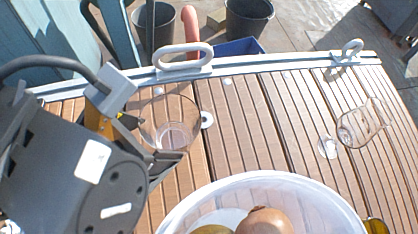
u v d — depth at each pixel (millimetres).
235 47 1170
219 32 1393
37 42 505
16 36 461
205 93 431
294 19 1520
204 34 1378
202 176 354
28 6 450
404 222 304
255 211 241
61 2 650
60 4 643
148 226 312
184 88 435
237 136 390
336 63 488
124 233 110
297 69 479
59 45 641
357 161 369
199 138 388
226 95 430
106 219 93
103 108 157
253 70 463
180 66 434
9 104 89
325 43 1403
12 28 436
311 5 1649
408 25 1360
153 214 321
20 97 88
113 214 98
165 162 254
